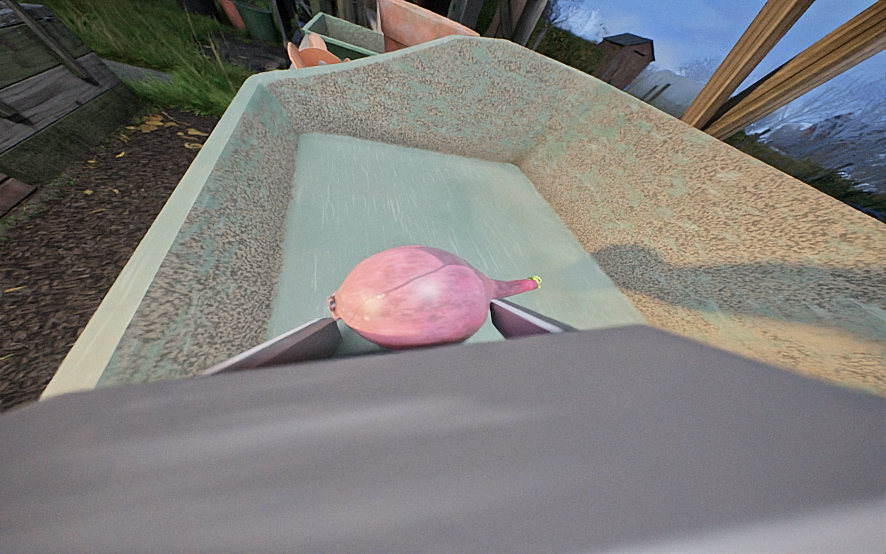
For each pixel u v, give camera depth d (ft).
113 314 0.252
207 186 0.398
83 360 0.224
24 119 2.769
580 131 0.948
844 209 0.454
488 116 0.978
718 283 0.612
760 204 0.544
